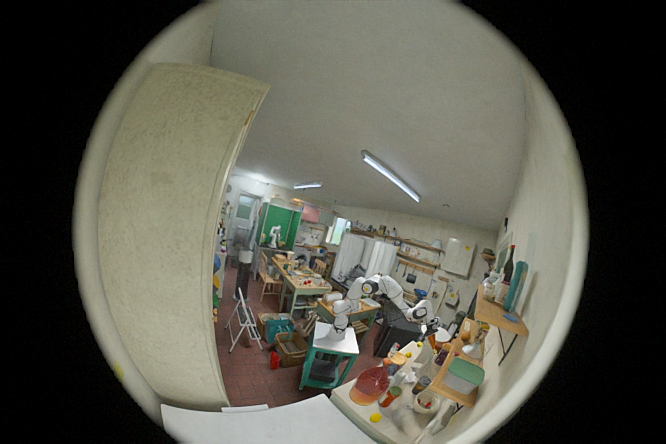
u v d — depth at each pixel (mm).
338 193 3741
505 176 679
